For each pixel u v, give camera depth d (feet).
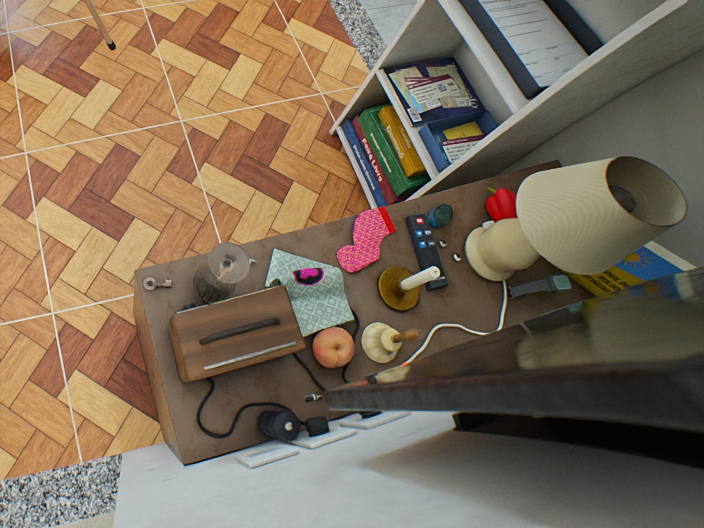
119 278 5.185
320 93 6.251
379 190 5.212
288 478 1.899
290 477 1.906
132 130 5.968
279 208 5.550
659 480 1.011
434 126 4.398
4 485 4.289
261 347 2.735
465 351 1.556
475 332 3.163
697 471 1.021
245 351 2.726
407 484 1.393
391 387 1.345
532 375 0.838
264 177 5.717
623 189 2.414
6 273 5.188
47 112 6.067
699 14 2.329
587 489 1.037
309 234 3.497
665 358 0.671
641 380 0.649
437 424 2.002
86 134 5.937
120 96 6.180
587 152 3.608
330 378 3.062
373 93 5.206
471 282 3.338
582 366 0.769
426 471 1.453
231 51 6.521
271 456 2.307
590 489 1.034
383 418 2.380
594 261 2.484
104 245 5.341
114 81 6.279
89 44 6.540
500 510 1.047
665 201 2.379
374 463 1.730
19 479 4.316
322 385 3.043
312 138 5.956
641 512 0.911
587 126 3.567
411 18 4.072
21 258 5.263
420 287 3.325
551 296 3.290
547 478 1.139
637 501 0.950
